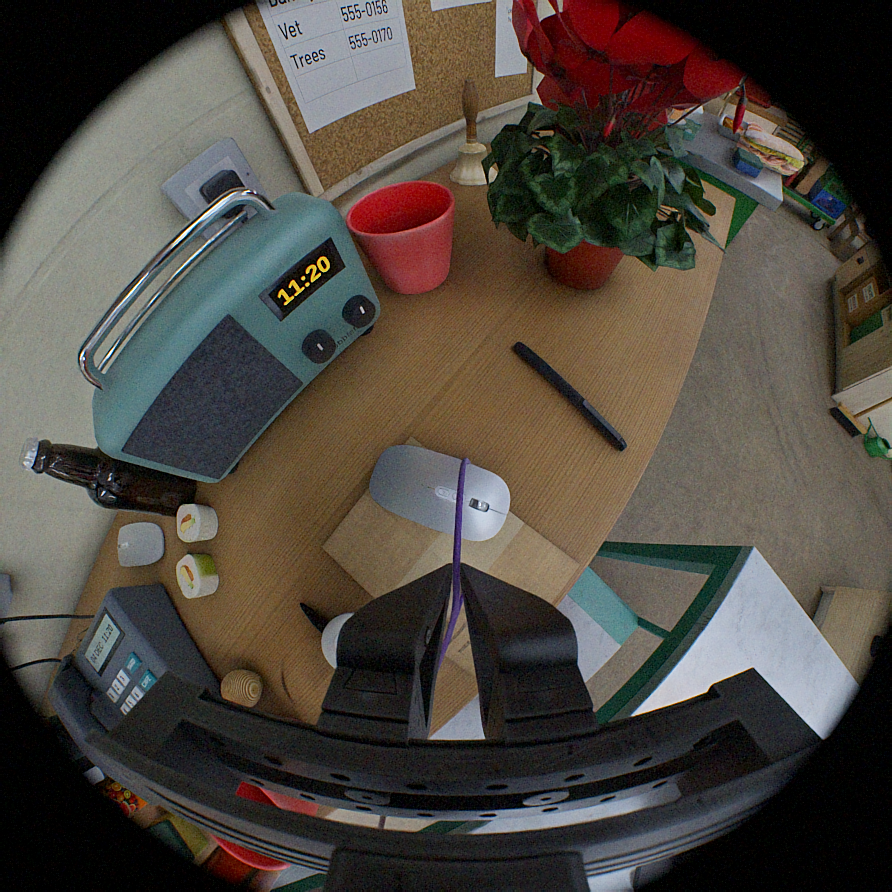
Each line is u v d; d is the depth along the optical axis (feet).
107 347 0.657
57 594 0.749
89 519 0.836
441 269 0.917
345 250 0.628
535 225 0.570
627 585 3.131
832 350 3.387
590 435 0.797
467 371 0.896
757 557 0.594
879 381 2.206
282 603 0.770
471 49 0.757
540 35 0.276
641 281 0.926
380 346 0.961
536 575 0.705
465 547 0.748
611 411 0.807
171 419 0.545
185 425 0.589
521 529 0.743
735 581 0.591
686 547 0.951
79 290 0.485
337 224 0.557
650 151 0.407
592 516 0.738
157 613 0.693
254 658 0.725
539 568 0.709
